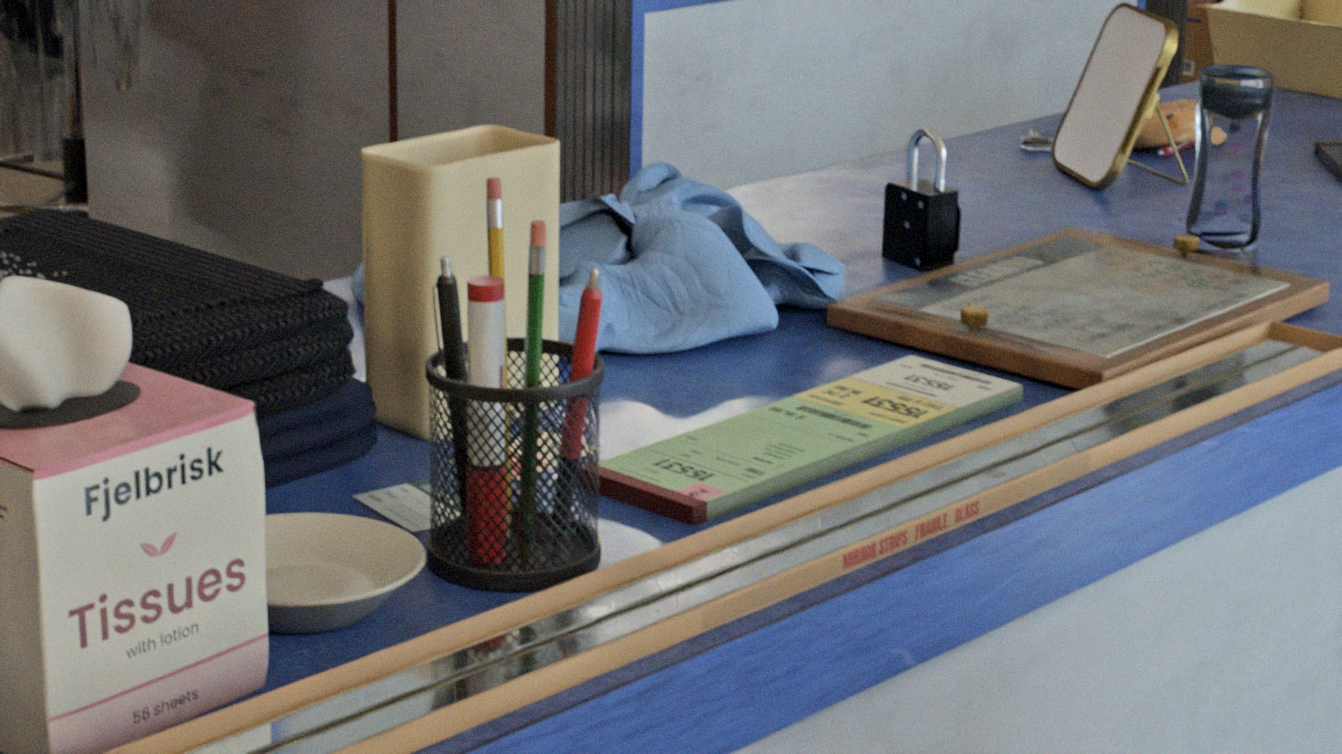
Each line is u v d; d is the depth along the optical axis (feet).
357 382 4.276
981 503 4.048
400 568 3.646
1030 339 4.842
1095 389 4.609
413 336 4.316
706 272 4.962
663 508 4.032
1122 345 4.807
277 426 4.096
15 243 4.404
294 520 3.776
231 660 3.310
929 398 4.555
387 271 4.334
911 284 5.208
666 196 5.417
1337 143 6.765
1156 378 4.764
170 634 3.211
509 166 4.338
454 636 3.495
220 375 3.954
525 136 4.479
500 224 3.799
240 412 3.231
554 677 3.371
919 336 4.911
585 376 3.708
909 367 4.734
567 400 3.656
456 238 4.282
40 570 3.025
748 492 4.088
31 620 3.056
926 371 4.712
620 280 4.957
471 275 4.330
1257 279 5.296
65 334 3.243
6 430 3.128
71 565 3.058
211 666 3.282
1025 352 4.759
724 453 4.241
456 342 3.743
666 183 5.580
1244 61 7.758
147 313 3.979
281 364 4.052
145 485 3.124
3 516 3.042
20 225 4.496
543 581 3.716
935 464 4.278
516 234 4.388
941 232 5.505
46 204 13.934
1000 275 5.281
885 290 5.159
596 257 5.077
